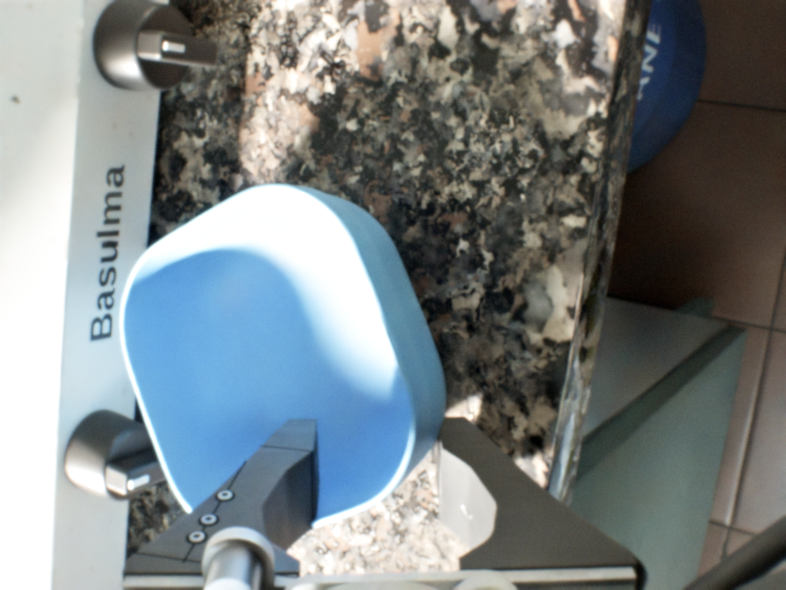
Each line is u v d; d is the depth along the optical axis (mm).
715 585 125
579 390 298
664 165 1142
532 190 283
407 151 303
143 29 296
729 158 1103
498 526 235
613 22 266
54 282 314
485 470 261
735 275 1112
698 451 827
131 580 216
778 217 1081
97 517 350
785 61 1061
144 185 339
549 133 279
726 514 1141
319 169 320
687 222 1134
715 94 1104
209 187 344
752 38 1077
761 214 1091
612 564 218
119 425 329
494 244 291
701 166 1120
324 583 196
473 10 287
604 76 269
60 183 309
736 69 1089
